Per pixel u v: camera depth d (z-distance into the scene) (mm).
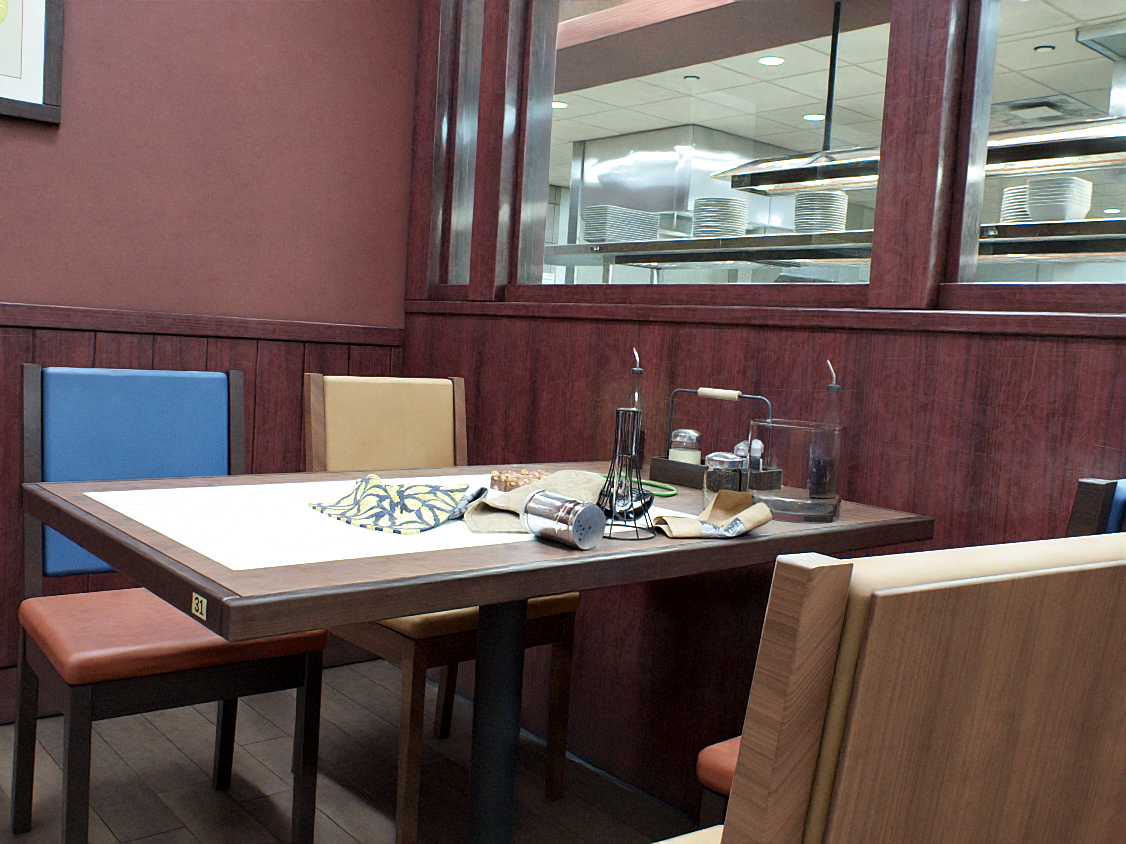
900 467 1859
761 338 2097
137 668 1657
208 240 2711
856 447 1928
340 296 2974
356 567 1105
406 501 1414
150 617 1822
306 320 2912
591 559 1224
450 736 2594
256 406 2833
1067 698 650
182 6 2612
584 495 1470
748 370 2122
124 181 2561
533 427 2653
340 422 2297
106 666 1627
